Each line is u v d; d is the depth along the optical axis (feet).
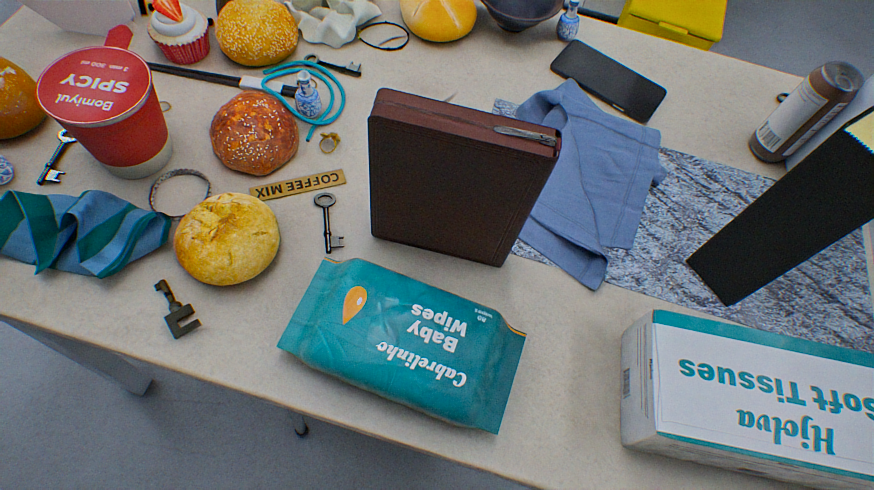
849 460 1.469
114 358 3.270
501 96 2.291
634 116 2.294
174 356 1.631
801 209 1.514
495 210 1.551
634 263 1.963
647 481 1.608
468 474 3.758
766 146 2.203
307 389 1.627
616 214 2.050
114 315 1.670
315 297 1.688
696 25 4.842
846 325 1.936
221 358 1.643
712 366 1.555
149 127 1.745
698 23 4.859
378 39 2.374
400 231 1.802
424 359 1.536
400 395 1.513
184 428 3.701
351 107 2.172
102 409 3.702
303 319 1.649
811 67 6.260
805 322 1.924
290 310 1.739
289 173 1.989
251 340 1.679
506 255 1.800
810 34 6.553
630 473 1.614
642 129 2.217
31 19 2.208
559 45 2.484
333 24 2.269
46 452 3.543
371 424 1.599
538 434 1.638
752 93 2.470
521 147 1.297
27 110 1.875
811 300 1.970
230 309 1.719
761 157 2.255
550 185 2.028
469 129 1.301
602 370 1.758
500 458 1.593
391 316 1.586
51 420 3.636
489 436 1.620
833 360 1.606
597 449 1.636
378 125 1.320
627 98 2.326
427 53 2.365
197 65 2.188
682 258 1.996
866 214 1.369
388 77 2.272
